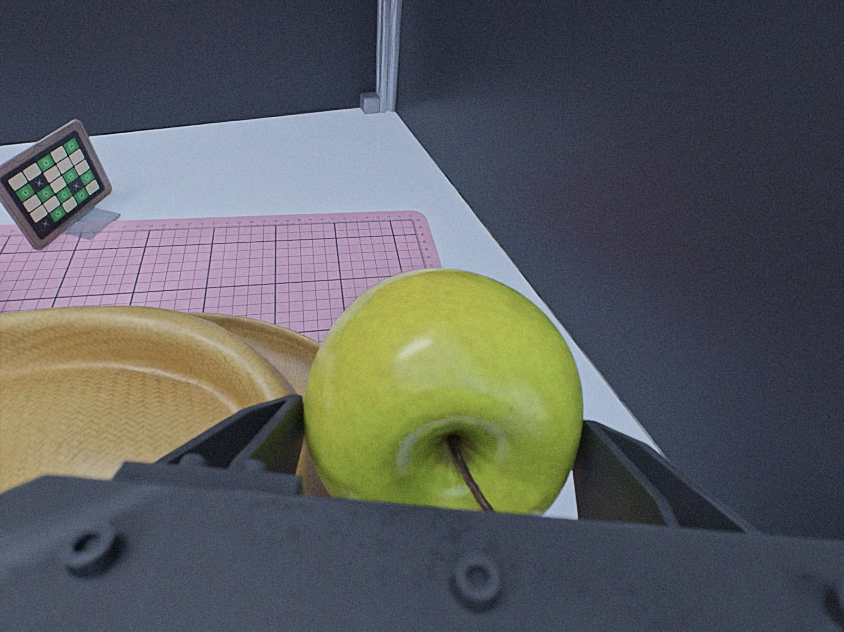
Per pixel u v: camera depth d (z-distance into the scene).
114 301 0.330
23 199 0.329
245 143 0.478
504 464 0.106
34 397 0.172
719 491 0.267
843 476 0.204
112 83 0.434
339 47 0.493
